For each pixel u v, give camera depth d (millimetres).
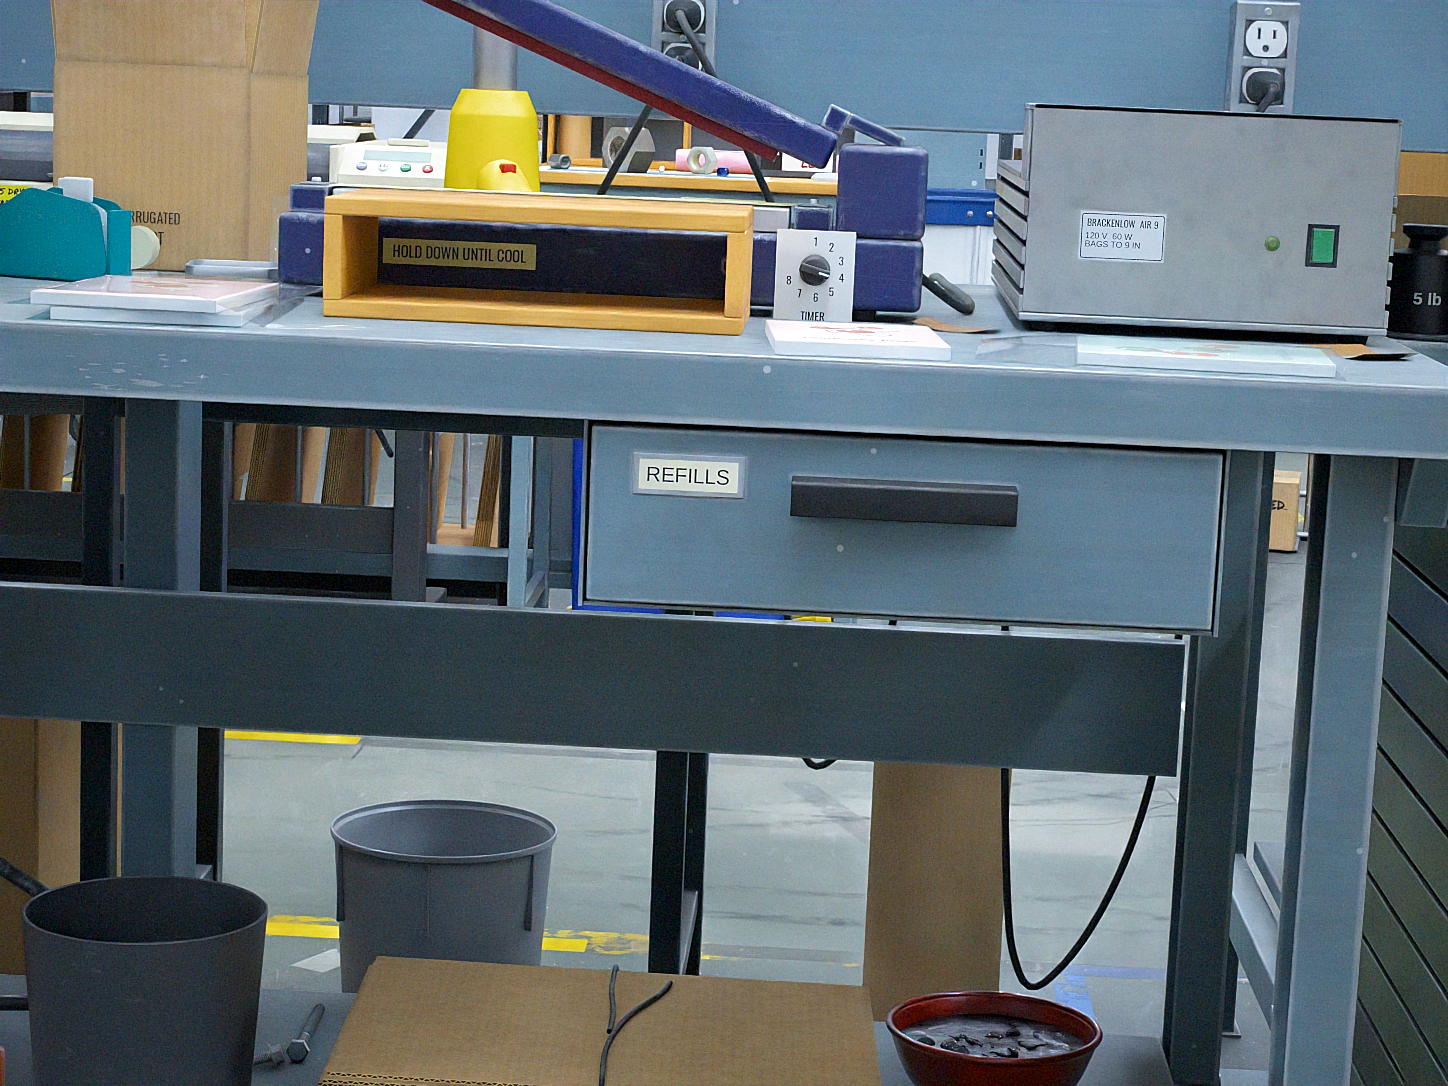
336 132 5041
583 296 2071
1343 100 2513
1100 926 3810
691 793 3281
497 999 2345
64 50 2280
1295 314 2067
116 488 2767
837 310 2097
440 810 3226
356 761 4532
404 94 2546
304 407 2740
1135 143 2053
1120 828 4321
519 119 2400
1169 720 2580
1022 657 2577
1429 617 2314
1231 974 3378
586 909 3787
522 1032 2269
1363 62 2507
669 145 5422
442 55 2539
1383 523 1885
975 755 2593
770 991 2411
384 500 7230
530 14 2096
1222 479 1845
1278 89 2409
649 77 2100
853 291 2094
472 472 7792
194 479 2674
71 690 2618
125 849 2669
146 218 2292
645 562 1849
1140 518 1831
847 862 4069
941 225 8017
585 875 3946
